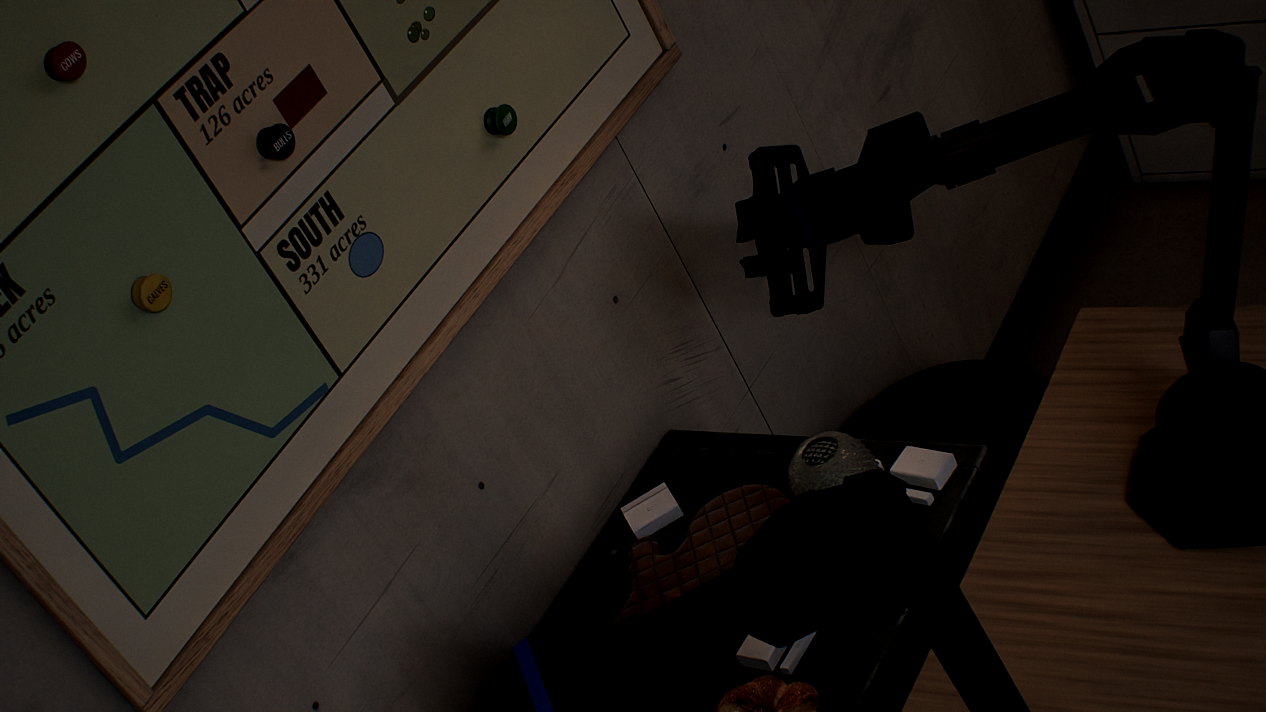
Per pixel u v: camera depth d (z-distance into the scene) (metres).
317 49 1.541
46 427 1.317
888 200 1.292
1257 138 2.776
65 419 1.332
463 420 1.726
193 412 1.437
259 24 1.485
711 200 2.061
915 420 2.304
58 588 1.318
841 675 1.552
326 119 1.553
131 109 1.378
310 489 1.542
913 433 2.313
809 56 2.235
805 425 2.237
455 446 1.717
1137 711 1.314
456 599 1.720
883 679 1.549
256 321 1.492
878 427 2.282
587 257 1.878
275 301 1.509
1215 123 1.201
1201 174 2.901
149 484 1.400
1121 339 1.686
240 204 1.475
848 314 2.320
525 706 1.162
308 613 1.562
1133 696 1.328
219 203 1.456
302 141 1.530
